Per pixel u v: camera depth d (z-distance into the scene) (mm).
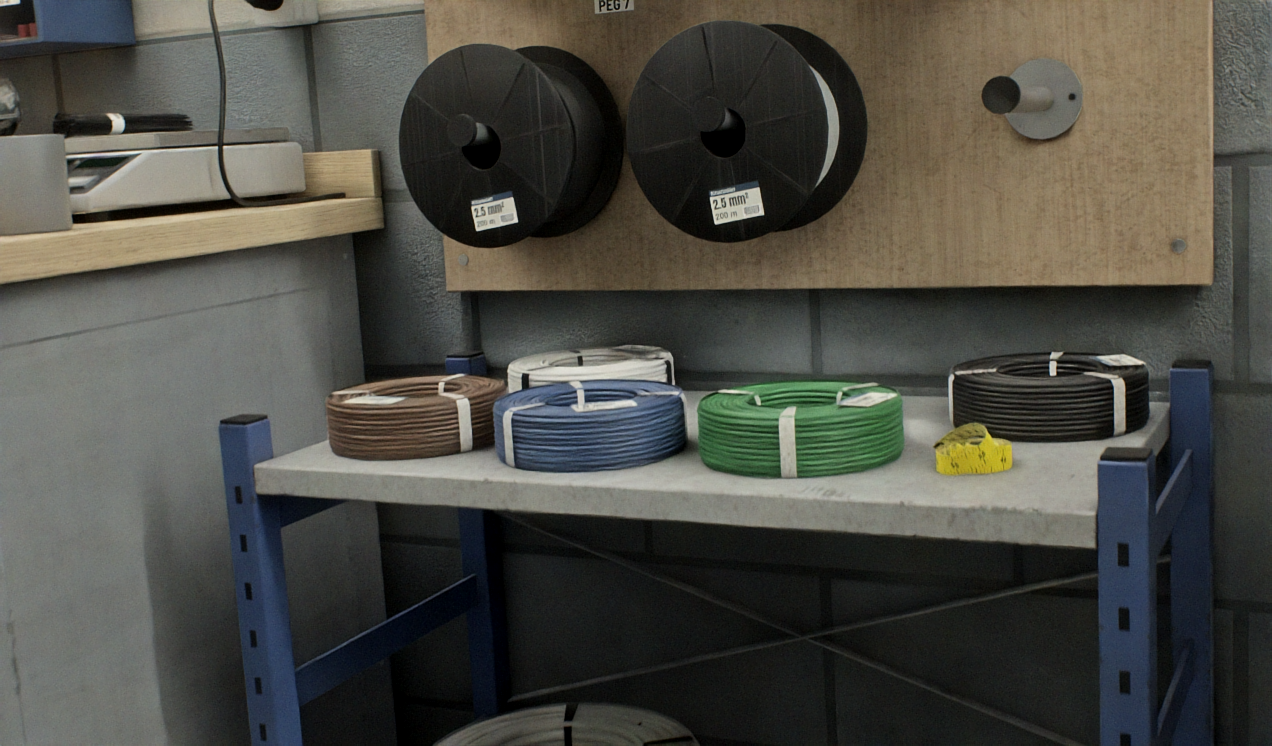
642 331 1801
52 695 1505
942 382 1650
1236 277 1499
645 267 1758
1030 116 1532
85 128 1823
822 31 1618
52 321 1496
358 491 1457
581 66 1718
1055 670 1645
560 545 1903
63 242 1469
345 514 1923
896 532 1220
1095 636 1620
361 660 1705
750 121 1504
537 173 1625
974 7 1543
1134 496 1129
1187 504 1515
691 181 1543
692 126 1532
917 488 1252
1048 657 1646
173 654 1654
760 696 1812
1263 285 1488
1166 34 1466
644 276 1760
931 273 1608
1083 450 1351
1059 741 1641
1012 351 1610
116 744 1582
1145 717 1153
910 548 1696
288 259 1814
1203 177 1473
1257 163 1474
